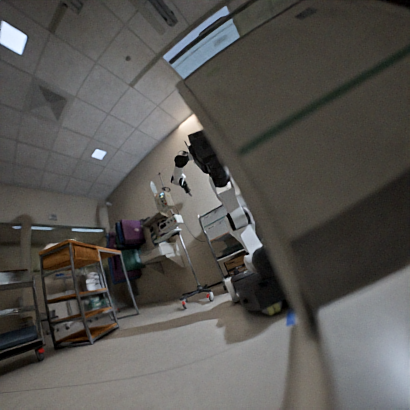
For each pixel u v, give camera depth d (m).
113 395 0.315
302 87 0.318
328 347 0.273
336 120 0.273
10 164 1.754
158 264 2.651
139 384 0.370
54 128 1.781
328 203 0.278
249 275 1.116
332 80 0.274
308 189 0.304
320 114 0.294
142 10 0.986
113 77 1.610
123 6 0.912
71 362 0.576
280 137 0.346
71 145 2.214
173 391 0.316
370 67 0.217
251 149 0.383
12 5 0.505
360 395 0.126
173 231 1.839
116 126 2.361
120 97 1.926
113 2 0.846
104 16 0.927
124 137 2.649
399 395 0.093
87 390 0.339
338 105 0.269
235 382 0.298
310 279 0.275
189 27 1.332
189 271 2.379
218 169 1.040
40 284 1.892
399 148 0.194
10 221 1.849
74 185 3.076
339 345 0.257
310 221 0.295
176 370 0.433
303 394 0.104
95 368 0.506
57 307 1.934
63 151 2.220
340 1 0.238
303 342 0.196
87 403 0.274
